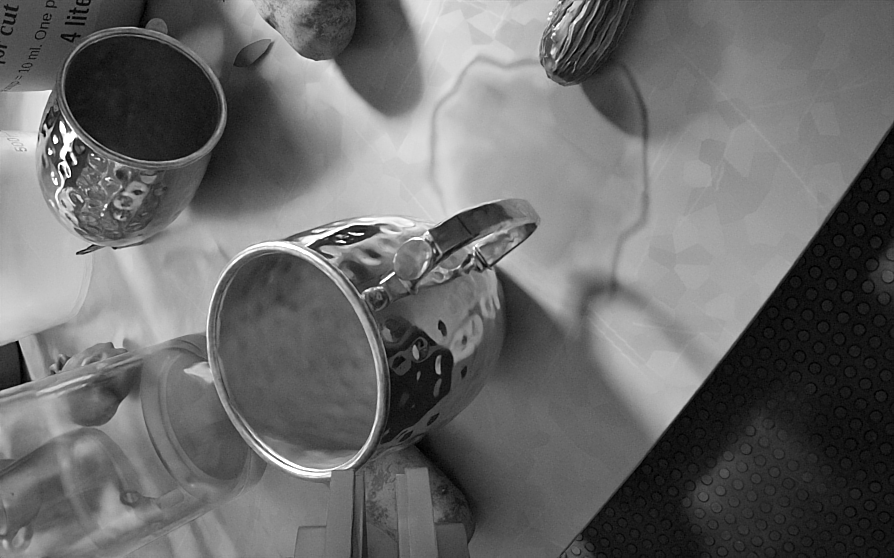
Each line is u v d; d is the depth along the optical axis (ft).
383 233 0.809
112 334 1.559
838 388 3.283
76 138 0.985
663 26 0.802
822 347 3.298
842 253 3.176
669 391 0.878
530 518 1.026
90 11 1.192
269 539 1.375
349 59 1.059
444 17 0.959
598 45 0.785
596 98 0.862
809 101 0.728
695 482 3.781
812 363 3.337
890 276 3.068
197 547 1.529
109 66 1.162
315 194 1.143
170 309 1.415
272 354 0.938
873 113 0.693
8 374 1.819
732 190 0.794
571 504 0.984
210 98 1.170
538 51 0.894
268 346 0.934
